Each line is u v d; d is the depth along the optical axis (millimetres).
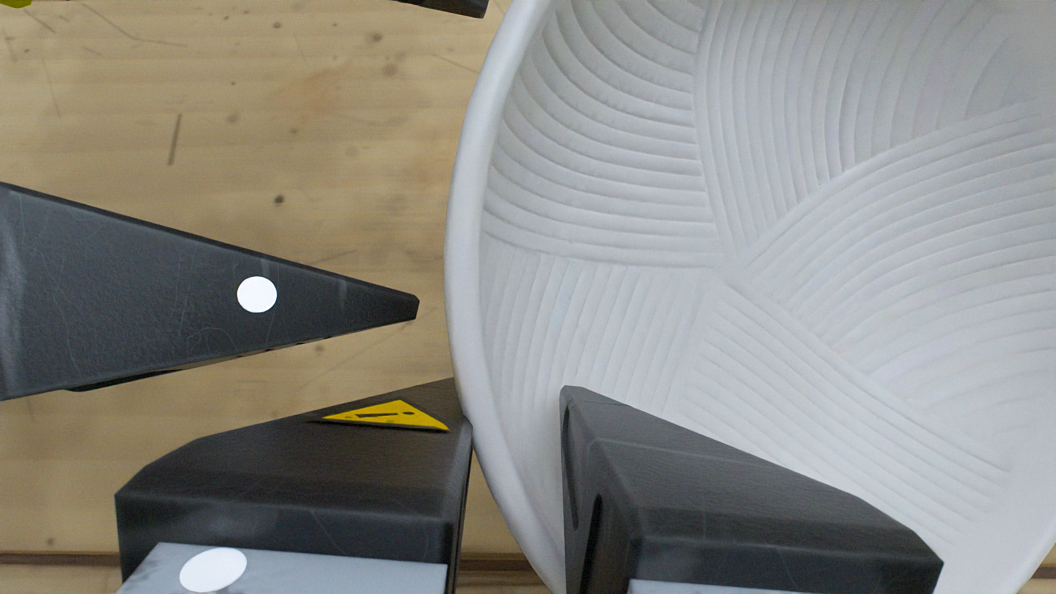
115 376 75
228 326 83
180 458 51
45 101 251
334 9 258
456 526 53
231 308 83
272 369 214
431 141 238
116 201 236
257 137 242
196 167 239
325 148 239
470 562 194
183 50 256
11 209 70
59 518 202
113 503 203
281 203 233
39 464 208
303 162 237
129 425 210
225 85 249
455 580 69
